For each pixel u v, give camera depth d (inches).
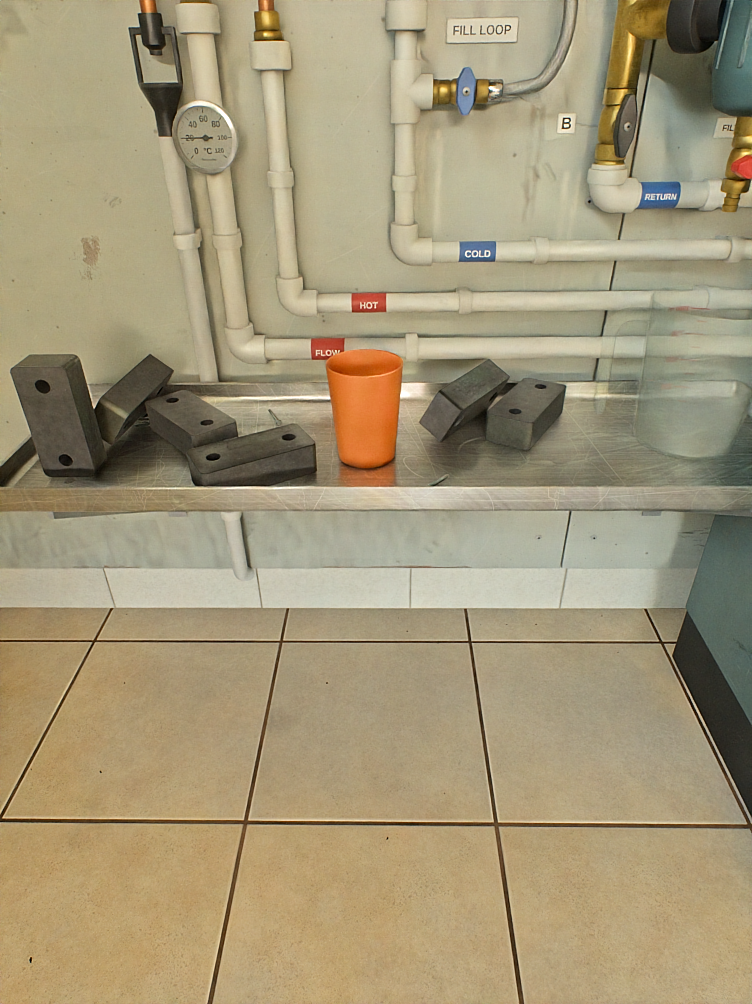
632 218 28.59
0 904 27.59
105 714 35.91
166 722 35.41
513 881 28.13
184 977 25.24
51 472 24.98
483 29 24.92
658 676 37.70
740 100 20.68
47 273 30.28
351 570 41.12
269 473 24.08
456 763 33.04
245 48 25.47
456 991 24.74
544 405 27.03
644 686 37.09
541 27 24.96
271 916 27.06
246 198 28.40
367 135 27.02
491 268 29.84
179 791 31.93
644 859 28.86
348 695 36.81
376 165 27.62
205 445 24.36
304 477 24.86
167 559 39.38
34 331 31.80
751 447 26.44
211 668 38.66
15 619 42.44
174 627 41.63
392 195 28.24
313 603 42.68
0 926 26.87
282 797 31.58
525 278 30.06
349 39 25.26
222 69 25.85
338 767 32.93
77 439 24.19
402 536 38.17
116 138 27.23
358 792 31.75
